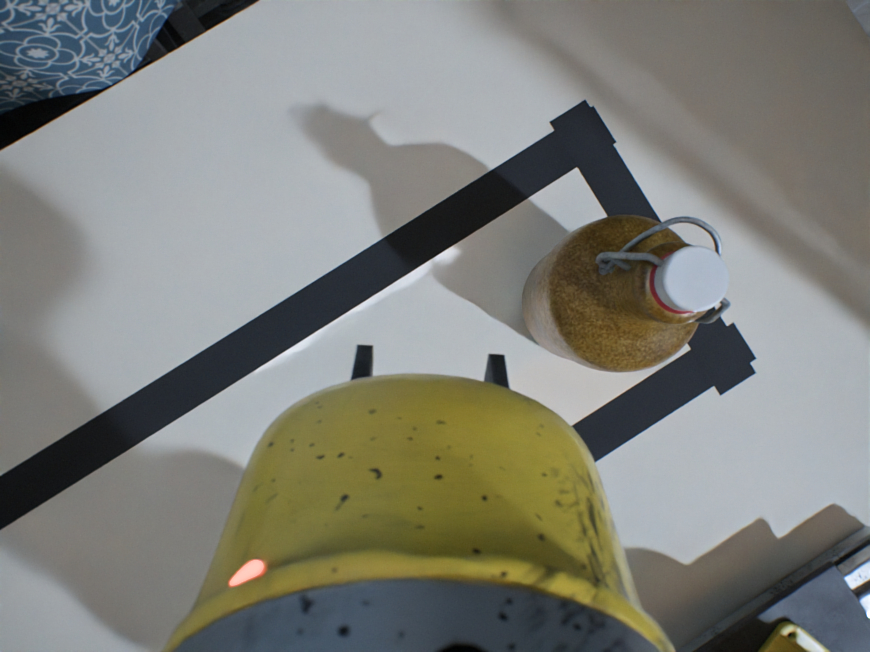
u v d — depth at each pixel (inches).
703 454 16.83
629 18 17.01
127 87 16.41
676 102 17.01
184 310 16.34
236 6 41.53
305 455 3.98
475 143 16.76
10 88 15.46
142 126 16.40
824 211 17.11
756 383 16.93
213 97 16.49
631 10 17.01
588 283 11.79
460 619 2.43
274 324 16.42
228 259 16.41
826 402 17.00
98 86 16.25
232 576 3.35
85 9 13.84
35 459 16.09
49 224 16.24
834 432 16.99
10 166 16.24
